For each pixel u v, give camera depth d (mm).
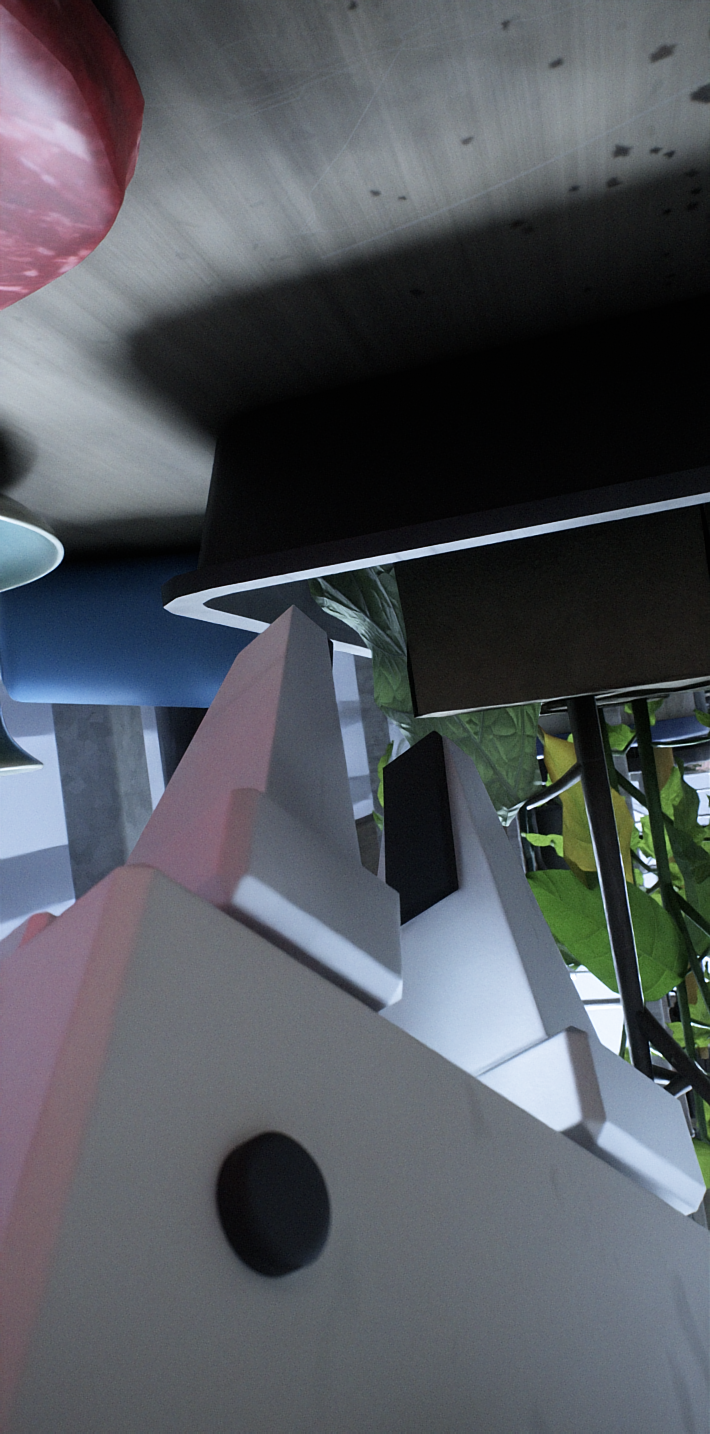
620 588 218
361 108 122
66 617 323
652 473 184
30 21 83
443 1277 50
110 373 192
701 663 213
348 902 71
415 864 121
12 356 179
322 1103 51
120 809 682
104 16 102
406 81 119
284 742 92
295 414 213
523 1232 57
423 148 132
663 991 378
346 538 194
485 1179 58
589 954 376
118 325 172
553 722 992
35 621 321
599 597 220
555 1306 56
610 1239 64
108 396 203
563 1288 57
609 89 125
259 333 183
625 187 149
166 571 335
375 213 147
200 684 337
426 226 153
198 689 339
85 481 257
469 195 145
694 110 132
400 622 278
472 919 109
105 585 329
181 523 314
